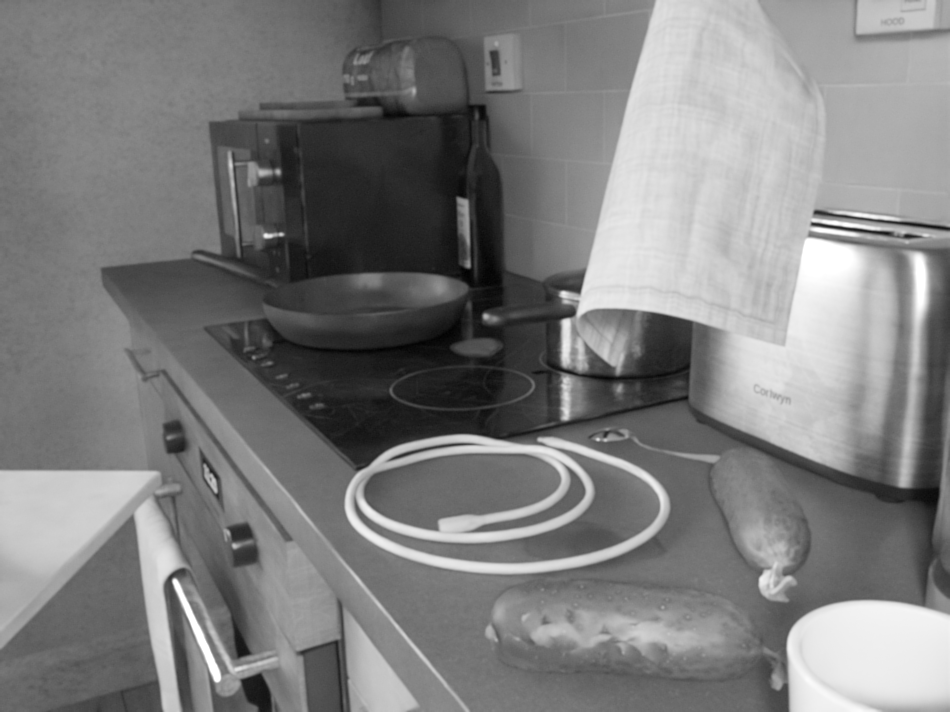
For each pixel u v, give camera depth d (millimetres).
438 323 1154
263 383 1021
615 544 642
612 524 674
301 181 1411
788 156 498
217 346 1198
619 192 491
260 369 1068
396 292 1351
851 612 387
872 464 690
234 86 1862
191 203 1872
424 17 1784
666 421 880
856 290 679
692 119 479
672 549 634
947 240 674
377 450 812
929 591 543
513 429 853
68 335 1817
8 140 1696
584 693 484
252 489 869
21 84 1686
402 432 854
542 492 731
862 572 596
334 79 1953
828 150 983
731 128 483
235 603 1013
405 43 1519
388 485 753
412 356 1103
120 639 1989
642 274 473
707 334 830
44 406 1825
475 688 491
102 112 1759
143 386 1806
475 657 519
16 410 1802
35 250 1757
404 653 546
